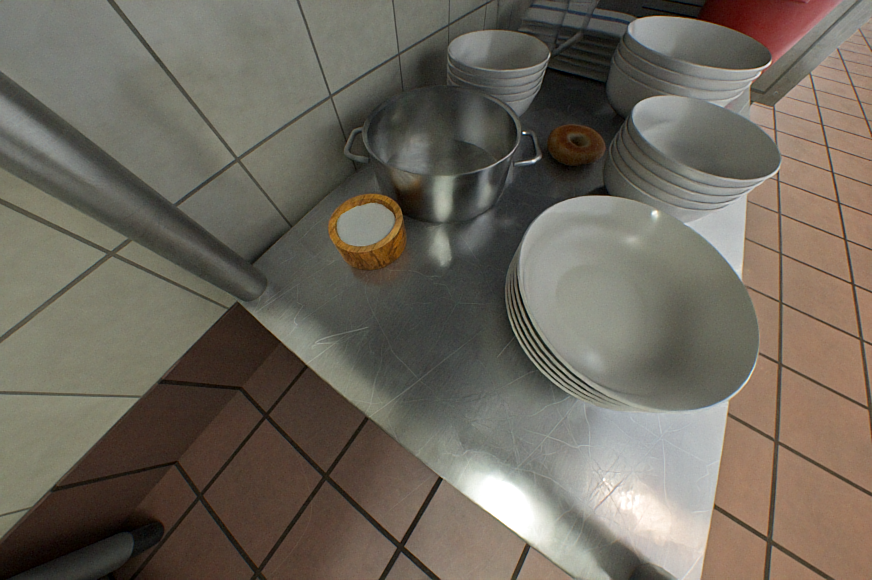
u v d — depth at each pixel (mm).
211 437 395
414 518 341
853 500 319
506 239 315
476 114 354
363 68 326
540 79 344
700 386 156
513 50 388
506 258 303
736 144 262
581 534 183
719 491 335
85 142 132
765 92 570
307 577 312
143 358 269
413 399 235
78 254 187
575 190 351
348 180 376
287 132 288
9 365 180
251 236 317
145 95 177
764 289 478
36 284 174
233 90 223
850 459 341
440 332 264
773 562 296
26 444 210
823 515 314
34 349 189
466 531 332
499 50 395
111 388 254
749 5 377
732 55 342
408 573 312
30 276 170
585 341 205
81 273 194
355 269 303
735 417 378
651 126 300
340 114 335
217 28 191
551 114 442
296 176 329
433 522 338
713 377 157
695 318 194
